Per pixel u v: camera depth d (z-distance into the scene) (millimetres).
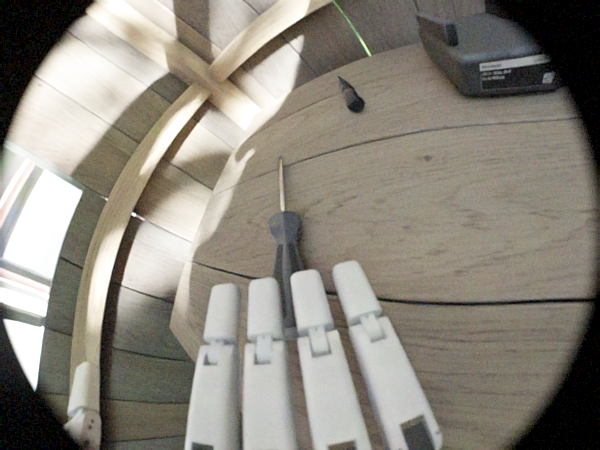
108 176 247
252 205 250
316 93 295
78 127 168
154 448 185
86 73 143
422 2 120
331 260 144
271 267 181
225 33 261
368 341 55
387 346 51
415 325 89
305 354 55
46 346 102
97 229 214
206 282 250
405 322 93
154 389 262
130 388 216
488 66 62
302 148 235
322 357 53
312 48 294
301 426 92
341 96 238
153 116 310
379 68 216
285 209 179
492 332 56
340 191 166
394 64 198
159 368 292
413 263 105
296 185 209
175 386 307
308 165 211
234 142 501
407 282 103
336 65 326
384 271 115
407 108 153
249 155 340
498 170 79
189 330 235
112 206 240
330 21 220
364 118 187
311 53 308
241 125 507
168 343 327
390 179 138
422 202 115
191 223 408
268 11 194
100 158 226
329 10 195
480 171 90
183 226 392
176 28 222
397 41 220
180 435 258
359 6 172
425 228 108
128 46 195
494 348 51
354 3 168
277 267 139
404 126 148
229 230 263
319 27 239
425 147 127
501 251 68
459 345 66
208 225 324
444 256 93
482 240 79
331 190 173
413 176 126
